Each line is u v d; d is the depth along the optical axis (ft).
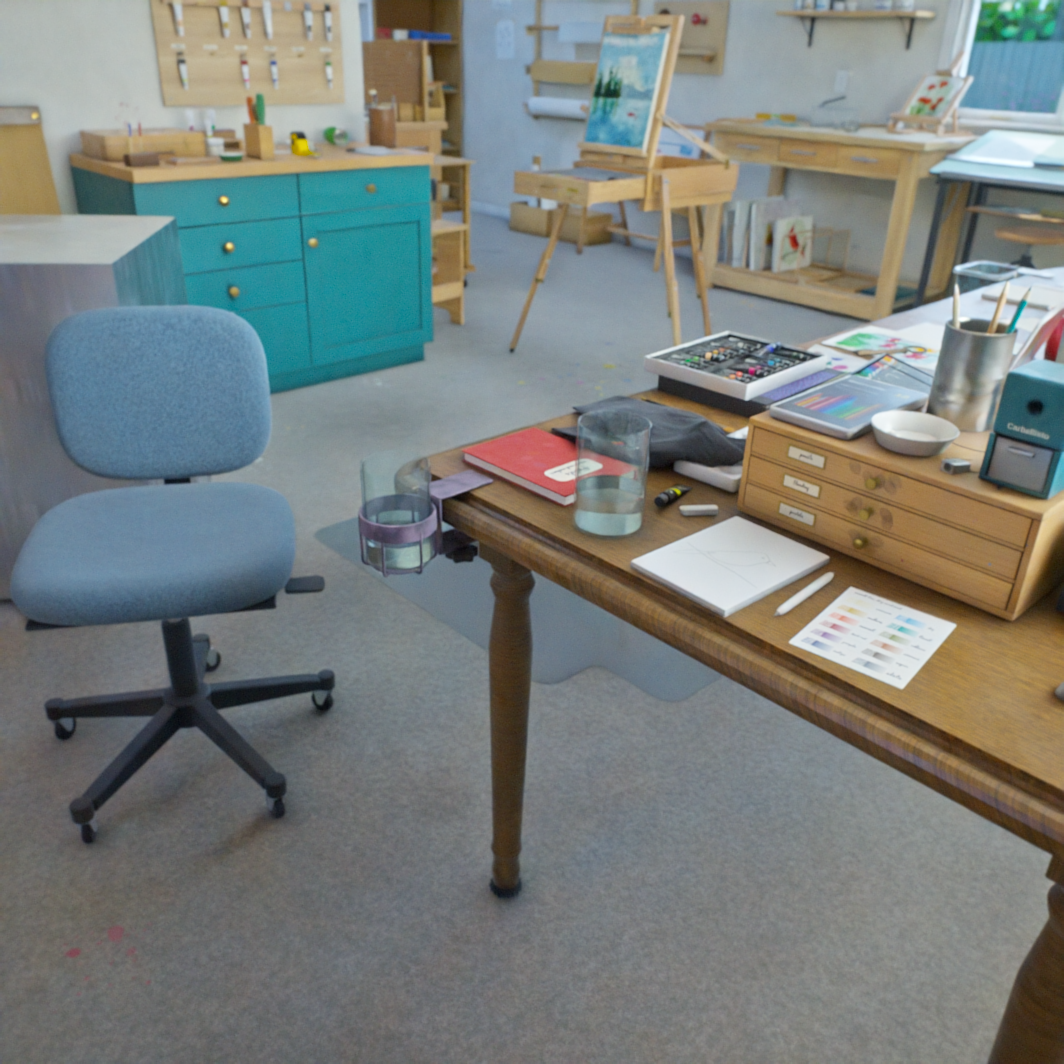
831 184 18.440
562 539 3.535
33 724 6.371
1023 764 2.477
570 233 22.389
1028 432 2.970
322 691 6.480
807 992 4.728
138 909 5.054
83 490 7.280
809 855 5.536
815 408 3.590
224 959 4.797
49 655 7.078
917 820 5.816
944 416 3.548
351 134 13.484
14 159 10.680
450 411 12.010
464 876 5.320
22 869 5.271
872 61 17.202
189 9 11.438
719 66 19.384
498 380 13.172
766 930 5.054
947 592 3.221
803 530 3.576
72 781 5.900
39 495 7.261
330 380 12.907
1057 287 7.728
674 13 19.782
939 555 3.211
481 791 5.928
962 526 3.116
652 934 5.009
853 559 3.457
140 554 5.244
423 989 4.679
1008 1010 3.010
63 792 5.812
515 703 4.569
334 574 8.273
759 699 6.856
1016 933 5.085
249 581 5.033
